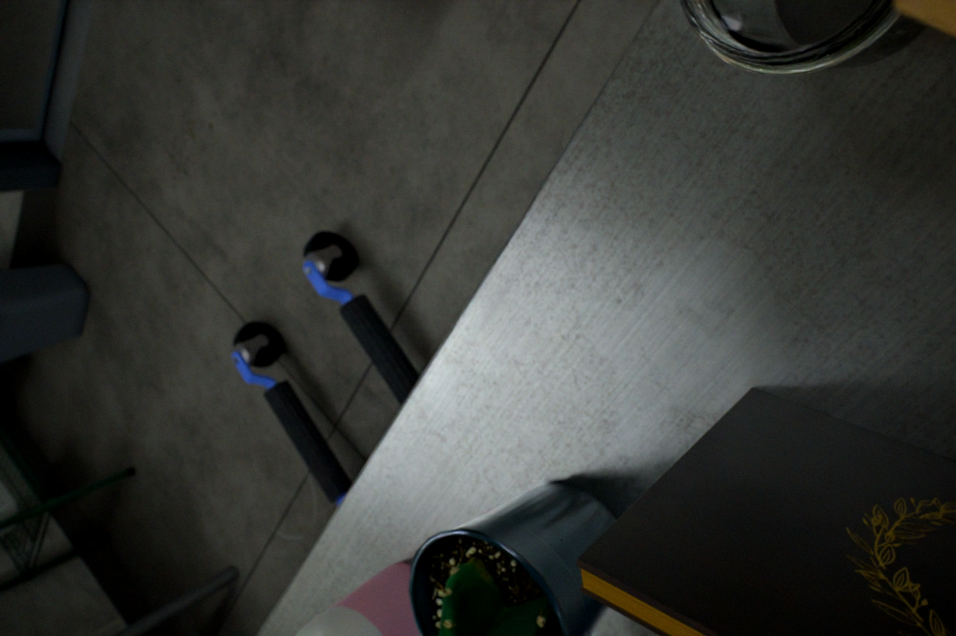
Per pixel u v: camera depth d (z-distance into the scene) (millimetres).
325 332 1982
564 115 1462
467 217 1645
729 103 407
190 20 2008
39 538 2855
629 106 439
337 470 1932
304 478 2166
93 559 2886
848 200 385
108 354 2627
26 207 2550
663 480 332
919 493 350
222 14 1935
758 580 278
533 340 512
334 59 1758
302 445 1937
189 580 2656
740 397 440
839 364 405
